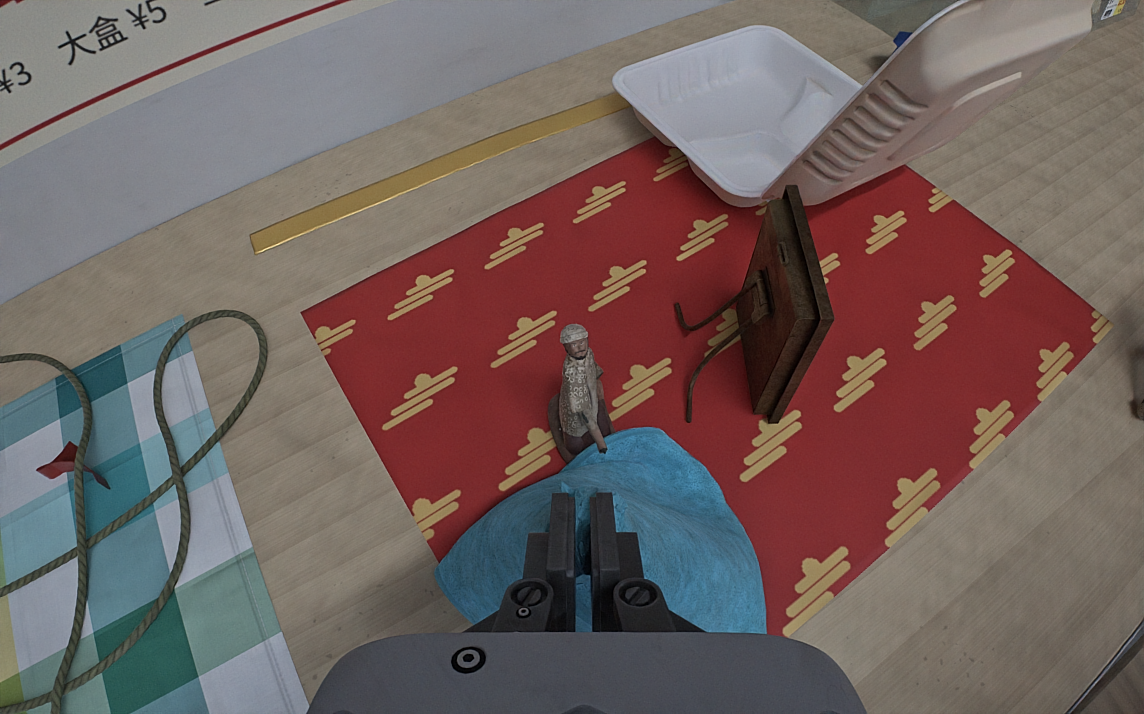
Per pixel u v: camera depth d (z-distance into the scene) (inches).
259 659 11.79
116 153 16.58
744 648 4.39
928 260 16.61
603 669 4.23
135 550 13.05
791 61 20.39
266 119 18.45
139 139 16.69
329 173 19.53
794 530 12.80
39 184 15.85
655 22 23.61
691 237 17.35
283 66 17.55
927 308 15.73
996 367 14.69
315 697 4.19
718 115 20.22
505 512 10.33
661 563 8.64
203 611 12.31
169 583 12.44
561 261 17.05
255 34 16.29
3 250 16.46
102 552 13.03
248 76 17.19
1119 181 18.31
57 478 14.05
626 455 13.30
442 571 12.22
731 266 16.72
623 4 22.23
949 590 11.96
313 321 16.30
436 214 18.28
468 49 20.41
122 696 11.38
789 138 19.34
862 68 21.68
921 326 15.43
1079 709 13.48
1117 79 21.66
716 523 12.13
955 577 12.09
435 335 15.88
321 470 13.99
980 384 14.44
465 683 4.14
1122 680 13.64
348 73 18.82
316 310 16.49
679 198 18.20
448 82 20.95
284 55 17.33
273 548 13.04
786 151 18.22
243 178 19.45
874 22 23.50
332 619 12.21
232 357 15.80
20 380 15.74
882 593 12.02
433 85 20.73
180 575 12.73
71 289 17.46
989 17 9.72
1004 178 18.38
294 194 19.08
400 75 19.81
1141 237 16.95
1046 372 14.54
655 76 19.90
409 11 18.37
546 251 17.27
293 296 16.81
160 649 11.89
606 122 20.29
